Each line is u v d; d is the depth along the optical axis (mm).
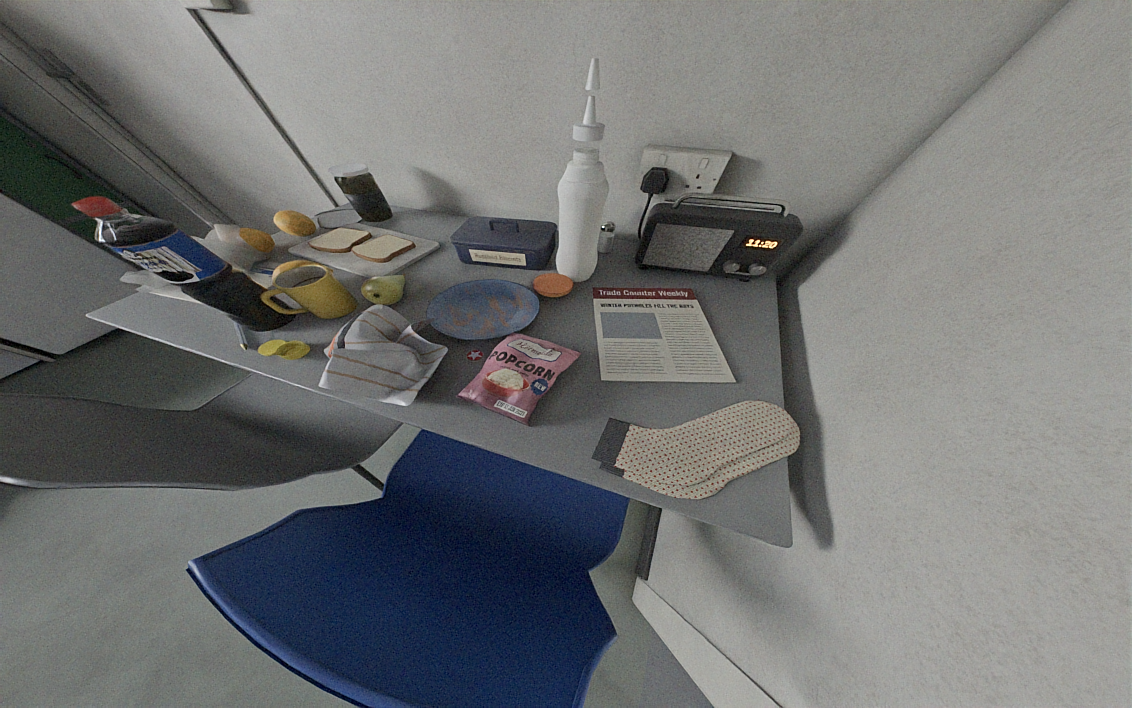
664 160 535
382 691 198
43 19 792
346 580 302
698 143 529
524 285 608
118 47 796
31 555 839
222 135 960
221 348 489
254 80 687
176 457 478
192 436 570
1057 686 162
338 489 958
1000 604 192
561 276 584
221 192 1250
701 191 565
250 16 573
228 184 1184
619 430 383
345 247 670
